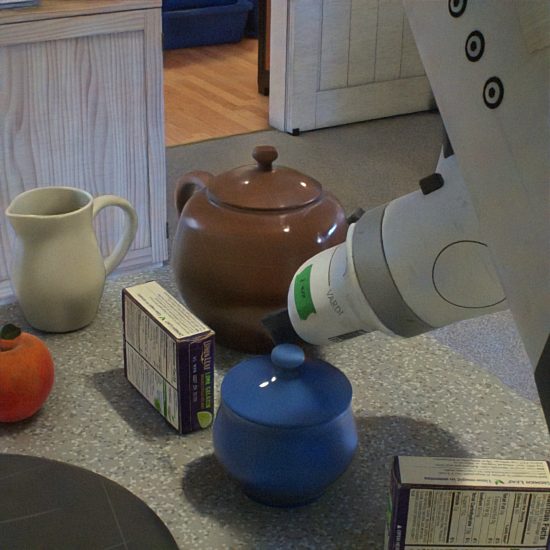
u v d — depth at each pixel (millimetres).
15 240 754
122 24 2489
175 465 629
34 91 2440
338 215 732
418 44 297
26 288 751
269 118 4247
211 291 712
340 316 560
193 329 641
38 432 657
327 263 575
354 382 722
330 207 733
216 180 739
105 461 631
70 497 256
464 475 509
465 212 506
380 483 617
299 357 573
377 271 539
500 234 258
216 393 705
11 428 660
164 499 599
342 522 584
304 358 612
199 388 648
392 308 542
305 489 571
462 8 262
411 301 535
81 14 2420
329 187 3611
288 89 4067
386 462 637
